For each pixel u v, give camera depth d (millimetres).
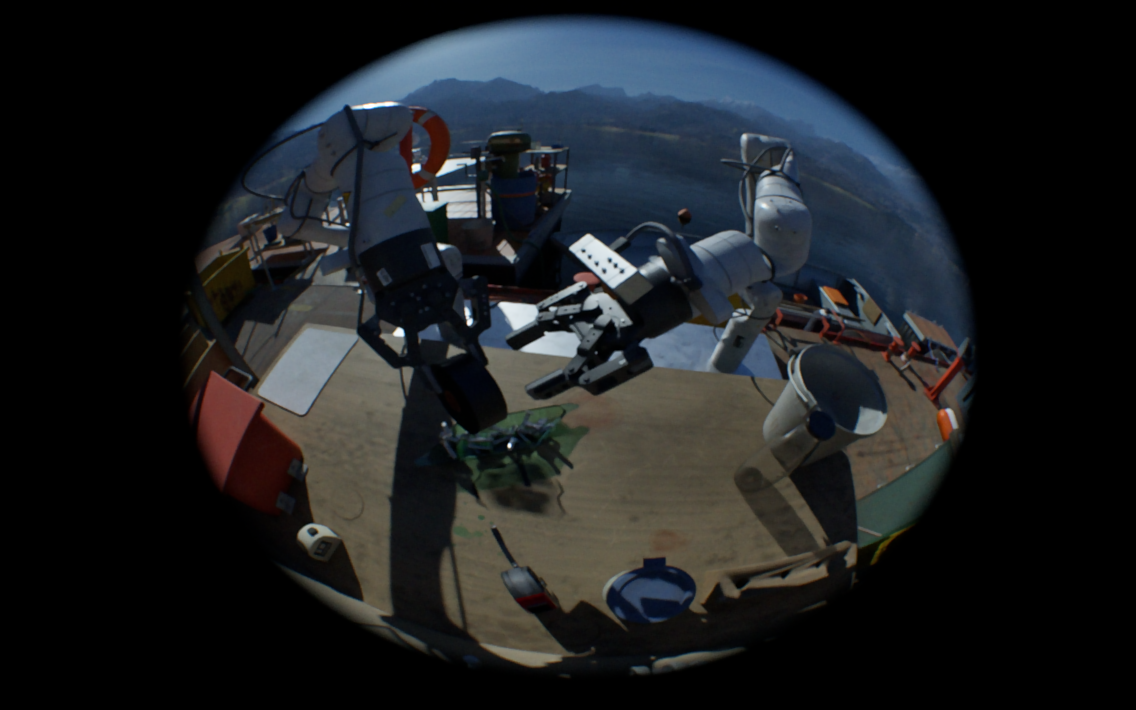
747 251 280
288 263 2802
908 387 1754
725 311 246
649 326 289
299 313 2016
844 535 326
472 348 312
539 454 488
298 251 3081
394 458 448
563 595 301
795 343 2079
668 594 244
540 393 284
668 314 287
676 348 970
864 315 3292
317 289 2298
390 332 1896
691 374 640
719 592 260
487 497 420
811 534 348
